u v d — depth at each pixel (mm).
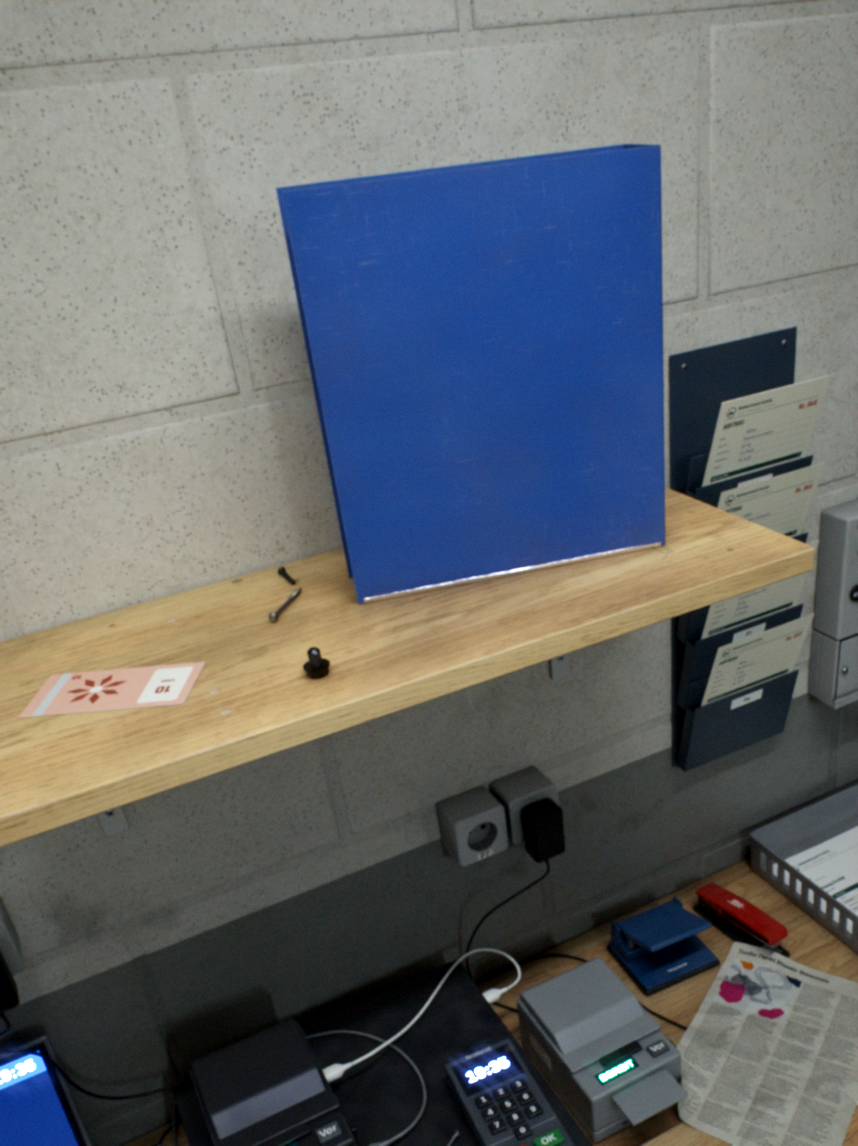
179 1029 1179
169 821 1057
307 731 738
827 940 1379
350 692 755
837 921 1399
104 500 891
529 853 1228
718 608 1212
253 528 965
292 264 801
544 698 1222
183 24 771
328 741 1108
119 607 938
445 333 794
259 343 896
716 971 1350
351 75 839
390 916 1257
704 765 1409
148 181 805
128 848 1048
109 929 1081
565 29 905
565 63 915
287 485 963
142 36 763
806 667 1423
